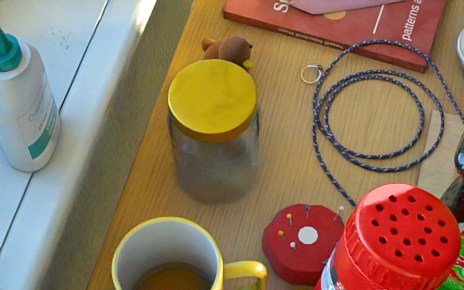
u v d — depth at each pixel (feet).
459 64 3.011
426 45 3.001
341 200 2.773
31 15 2.683
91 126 2.500
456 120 2.888
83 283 3.155
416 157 2.842
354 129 2.893
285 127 2.900
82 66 2.593
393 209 2.099
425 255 2.037
